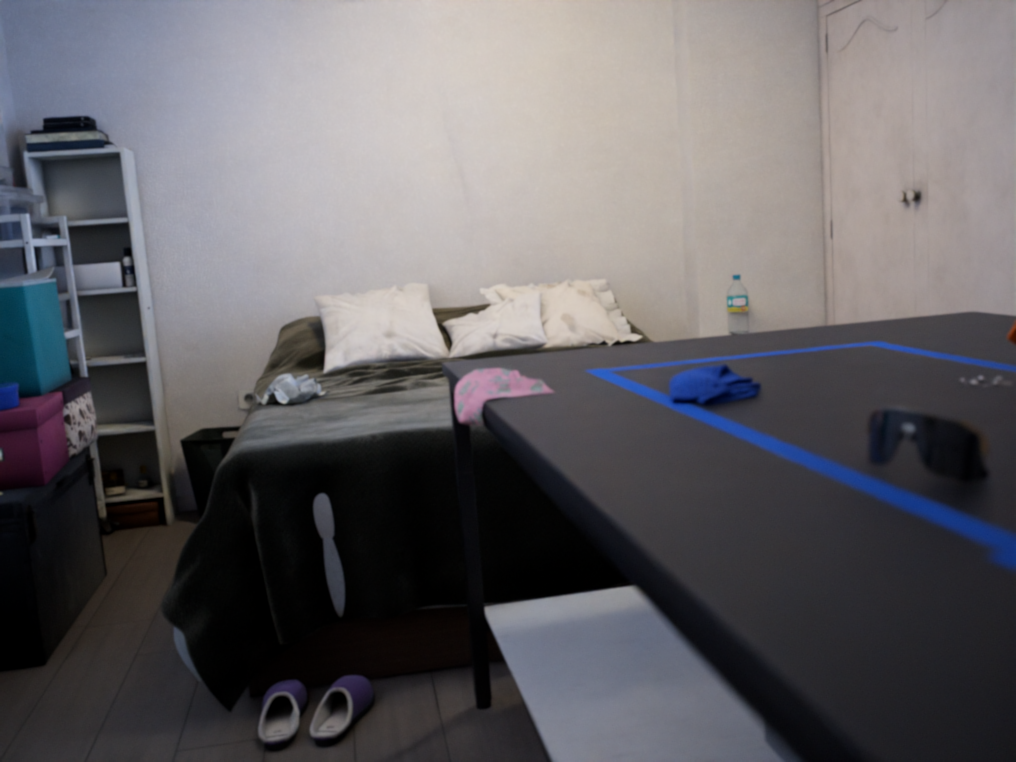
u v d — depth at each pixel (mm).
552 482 1223
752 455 1187
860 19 3955
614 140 4386
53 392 3145
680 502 1014
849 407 1423
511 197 4344
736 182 4337
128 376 4158
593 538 1093
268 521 2366
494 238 4355
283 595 2375
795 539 876
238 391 4252
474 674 2308
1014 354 1778
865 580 769
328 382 3470
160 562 3603
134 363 4155
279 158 4163
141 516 4074
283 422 2761
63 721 2417
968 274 3433
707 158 4301
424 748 2165
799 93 4331
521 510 2487
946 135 3480
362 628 2497
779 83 4310
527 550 2481
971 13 3285
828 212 4360
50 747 2293
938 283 3610
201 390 4234
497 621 2231
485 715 2292
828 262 4404
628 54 4346
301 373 3746
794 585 770
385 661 2518
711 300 4388
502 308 3923
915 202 3703
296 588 2398
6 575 2708
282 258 4218
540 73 4295
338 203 4227
